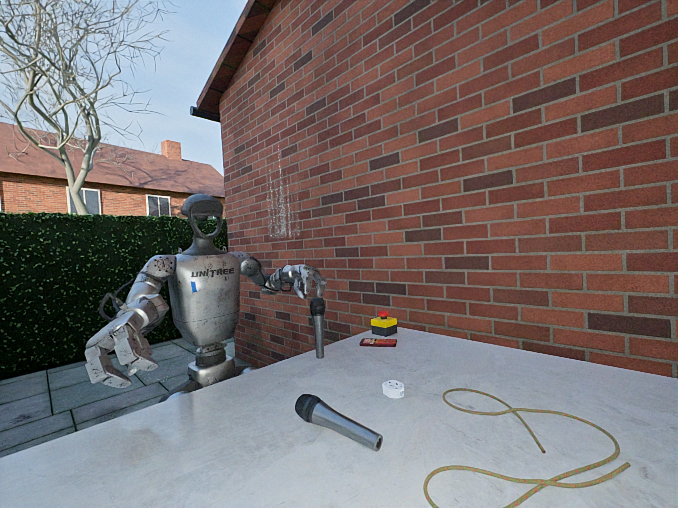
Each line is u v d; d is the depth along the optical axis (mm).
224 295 972
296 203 2369
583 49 1122
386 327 1067
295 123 2322
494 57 1332
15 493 429
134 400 2392
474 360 814
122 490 424
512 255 1327
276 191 2549
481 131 1387
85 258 3514
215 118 3420
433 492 391
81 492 424
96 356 518
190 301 908
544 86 1212
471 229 1443
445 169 1516
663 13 980
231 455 485
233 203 3091
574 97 1148
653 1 993
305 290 944
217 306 957
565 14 1153
